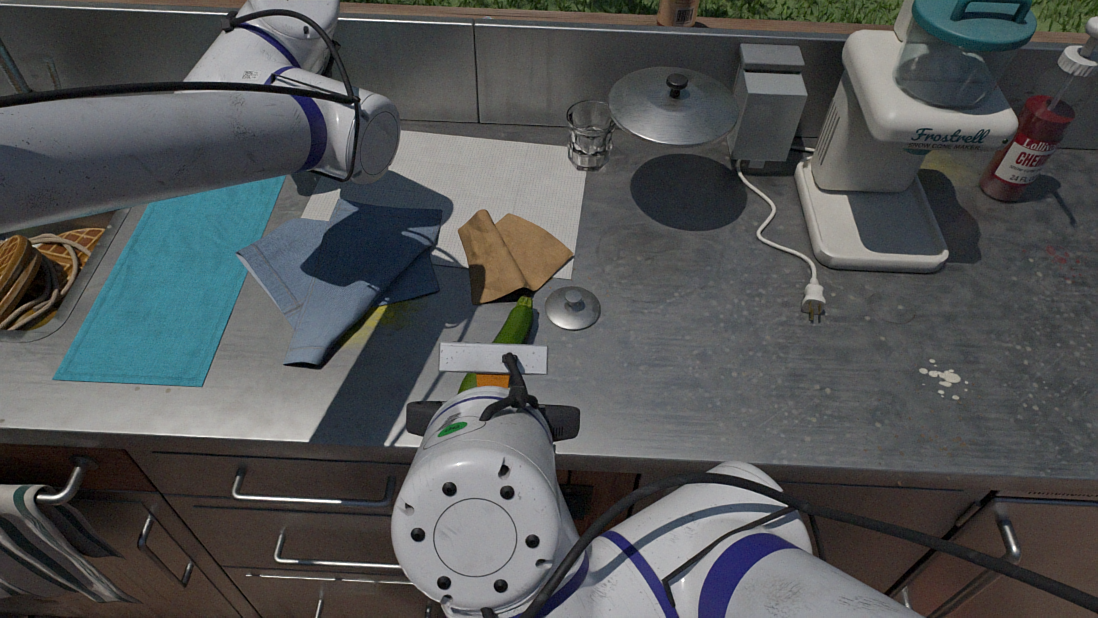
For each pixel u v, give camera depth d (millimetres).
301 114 744
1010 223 1182
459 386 965
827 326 1042
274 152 711
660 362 997
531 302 1016
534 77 1239
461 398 557
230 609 1453
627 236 1145
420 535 430
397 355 994
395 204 1176
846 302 1070
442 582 435
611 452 910
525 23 1177
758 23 1336
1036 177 1181
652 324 1037
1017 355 1017
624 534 524
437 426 513
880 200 1189
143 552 1127
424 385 965
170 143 601
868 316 1055
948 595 1248
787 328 1038
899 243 1128
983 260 1129
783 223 1171
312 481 1021
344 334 1014
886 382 984
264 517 1118
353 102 768
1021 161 1150
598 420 938
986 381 989
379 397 952
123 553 1252
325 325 997
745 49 1164
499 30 1177
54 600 1454
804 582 435
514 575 438
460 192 1197
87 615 1527
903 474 909
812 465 905
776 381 981
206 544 1214
